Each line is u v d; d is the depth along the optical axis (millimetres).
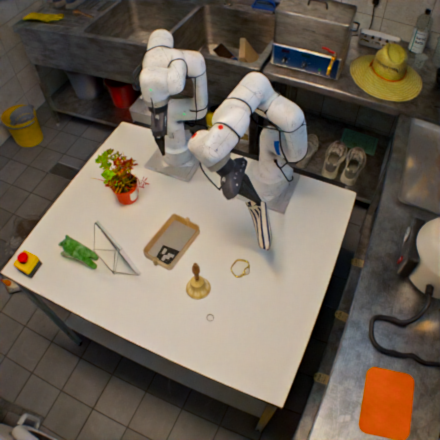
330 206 1504
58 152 2898
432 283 1131
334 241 1415
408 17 1965
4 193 2690
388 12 1995
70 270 1379
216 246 1419
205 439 1771
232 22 2362
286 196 1518
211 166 1091
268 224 1208
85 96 2890
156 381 1940
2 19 2549
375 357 1094
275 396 1117
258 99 1072
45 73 3156
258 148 2562
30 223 2526
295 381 1918
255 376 1154
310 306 1277
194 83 1327
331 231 1440
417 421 980
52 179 2743
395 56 1714
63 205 1548
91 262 1358
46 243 1447
